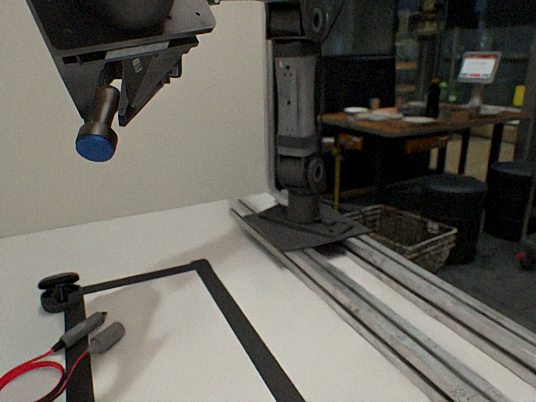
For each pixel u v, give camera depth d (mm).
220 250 862
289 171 795
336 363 544
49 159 953
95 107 368
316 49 732
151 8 230
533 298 2079
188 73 1023
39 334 621
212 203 1131
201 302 685
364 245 773
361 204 3378
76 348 588
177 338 601
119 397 502
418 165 3735
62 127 945
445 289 630
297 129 759
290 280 742
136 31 244
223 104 1080
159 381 524
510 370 523
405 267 702
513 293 2124
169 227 984
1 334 624
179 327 625
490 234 2765
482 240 2700
